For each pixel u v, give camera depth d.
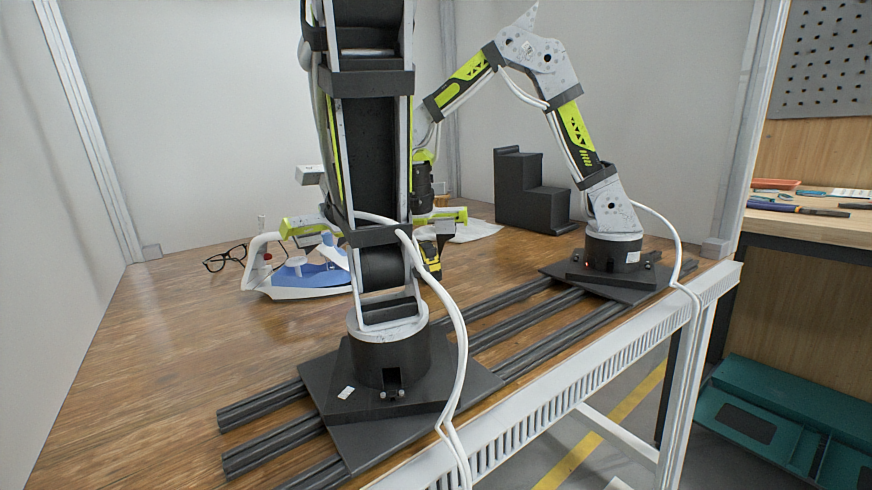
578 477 1.203
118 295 0.768
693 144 0.802
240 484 0.332
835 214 0.845
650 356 1.772
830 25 1.057
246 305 0.684
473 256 0.858
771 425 1.154
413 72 0.262
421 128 0.596
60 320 0.504
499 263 0.806
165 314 0.669
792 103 1.157
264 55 1.059
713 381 1.331
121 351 0.559
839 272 1.174
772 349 1.364
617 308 0.552
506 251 0.876
